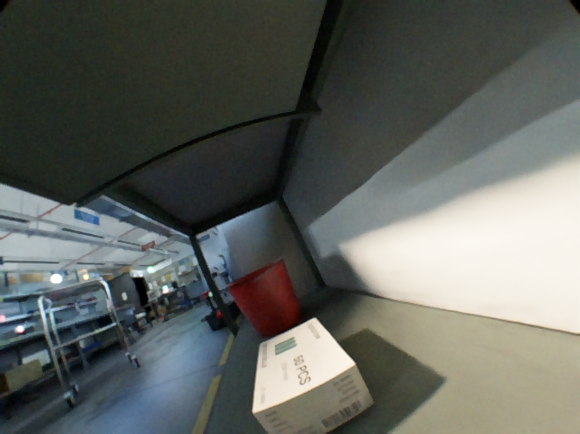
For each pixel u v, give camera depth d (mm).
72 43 58
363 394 155
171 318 4136
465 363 131
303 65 184
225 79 162
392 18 141
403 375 172
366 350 269
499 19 69
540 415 54
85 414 456
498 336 129
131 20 68
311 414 144
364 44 198
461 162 169
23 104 63
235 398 260
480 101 117
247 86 187
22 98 60
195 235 824
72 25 51
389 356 222
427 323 239
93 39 64
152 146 194
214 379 606
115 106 116
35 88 62
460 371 127
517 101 89
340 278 745
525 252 122
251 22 109
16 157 83
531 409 60
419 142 217
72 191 158
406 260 345
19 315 1135
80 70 74
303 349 248
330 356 200
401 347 226
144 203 402
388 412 132
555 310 98
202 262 787
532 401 63
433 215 246
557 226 90
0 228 1230
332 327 424
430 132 192
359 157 362
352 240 539
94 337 2132
